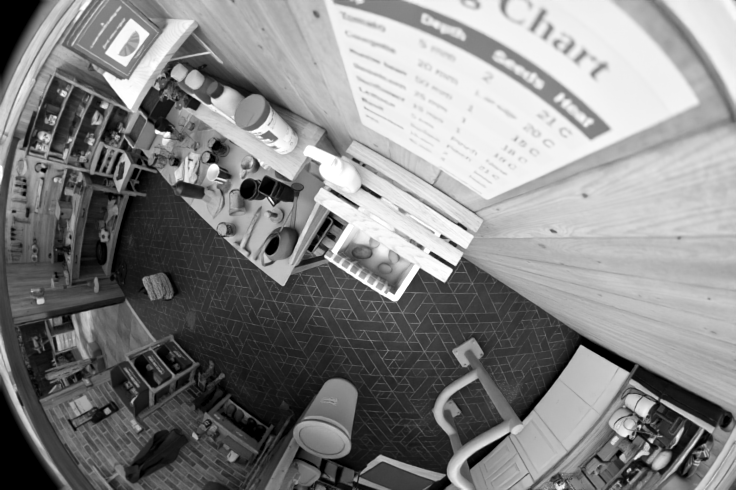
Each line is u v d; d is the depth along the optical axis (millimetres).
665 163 103
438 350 1992
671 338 320
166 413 1287
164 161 1066
